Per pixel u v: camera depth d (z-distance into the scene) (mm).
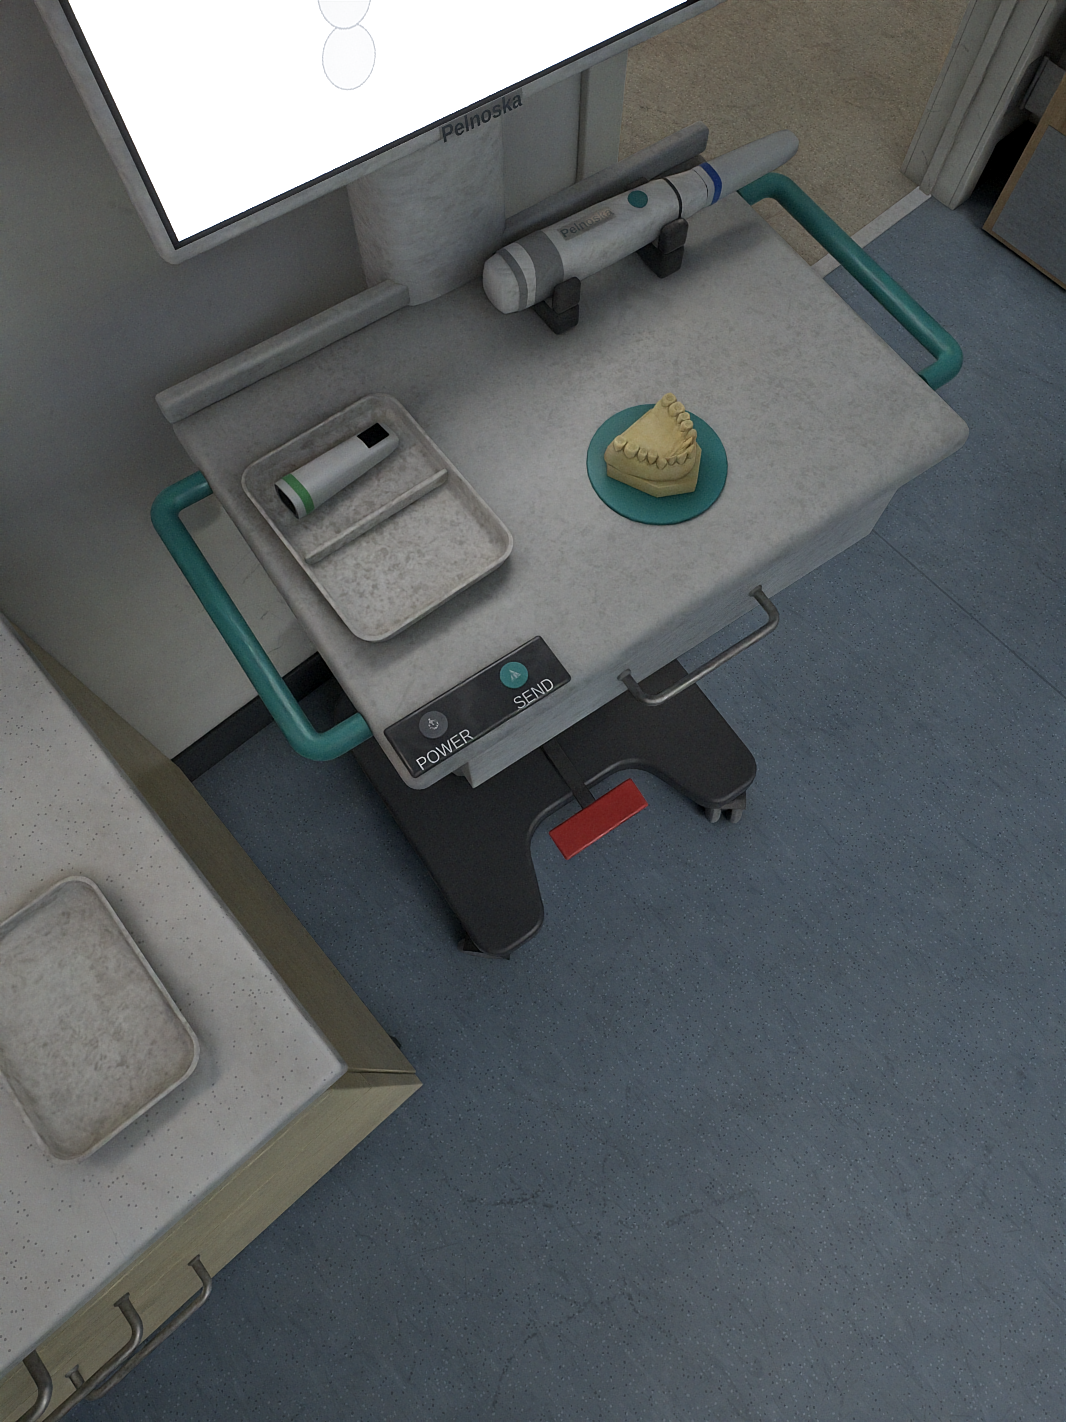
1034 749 1626
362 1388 1297
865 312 1950
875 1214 1377
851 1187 1388
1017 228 1958
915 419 733
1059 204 1863
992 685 1666
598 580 681
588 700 742
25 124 695
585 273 731
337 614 670
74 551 1031
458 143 662
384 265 735
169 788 1172
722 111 2142
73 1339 738
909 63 2199
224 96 506
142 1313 958
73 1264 556
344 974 1483
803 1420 1291
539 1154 1398
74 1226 563
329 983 1175
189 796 1312
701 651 1682
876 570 1743
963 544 1764
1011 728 1638
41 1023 598
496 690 644
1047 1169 1401
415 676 654
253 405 730
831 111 2145
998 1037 1463
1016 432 1851
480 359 748
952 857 1559
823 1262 1355
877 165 2090
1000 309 1956
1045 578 1741
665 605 675
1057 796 1597
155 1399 1291
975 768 1613
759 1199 1381
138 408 949
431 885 1533
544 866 1545
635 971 1490
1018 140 2031
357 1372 1303
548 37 585
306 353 741
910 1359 1317
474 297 769
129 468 998
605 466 711
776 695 1655
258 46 499
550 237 706
